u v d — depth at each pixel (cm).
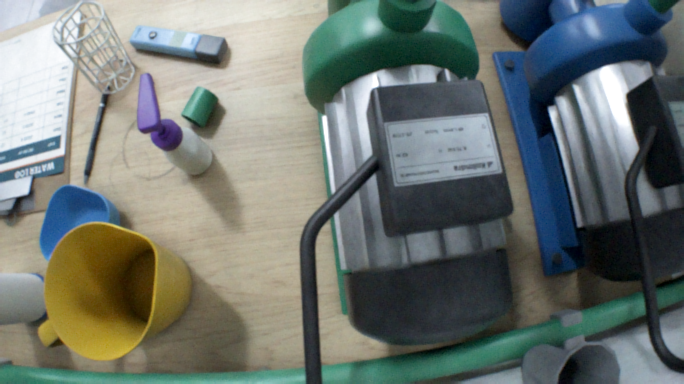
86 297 31.4
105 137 43.0
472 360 25.2
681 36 40.4
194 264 39.4
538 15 40.4
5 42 46.6
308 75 30.4
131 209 40.8
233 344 37.3
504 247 40.4
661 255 24.4
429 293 22.6
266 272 39.4
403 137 21.7
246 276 39.2
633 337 25.8
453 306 22.2
